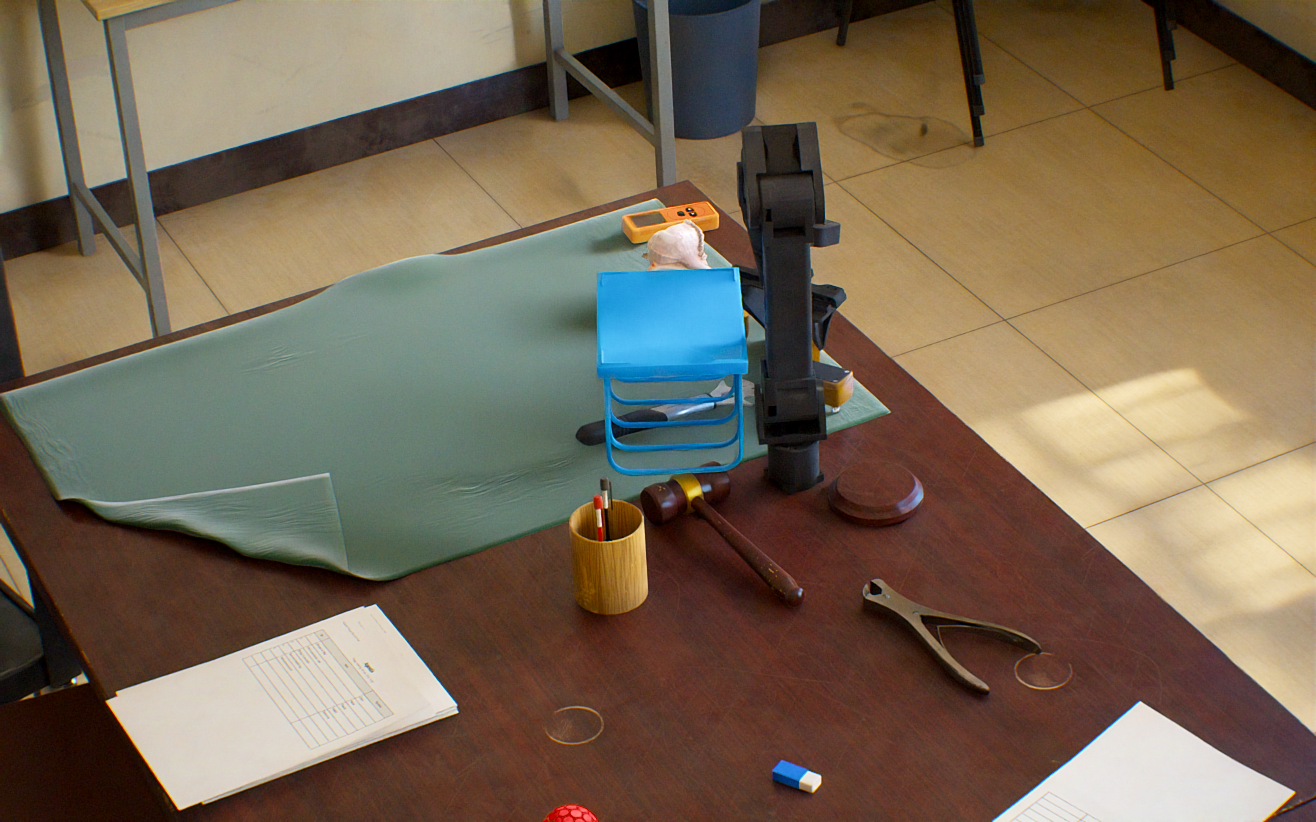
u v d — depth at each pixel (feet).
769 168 10.539
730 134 18.715
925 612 10.259
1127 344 16.373
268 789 9.690
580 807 9.265
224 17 17.736
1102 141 18.444
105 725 11.379
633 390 11.684
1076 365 16.210
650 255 12.155
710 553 10.723
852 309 16.829
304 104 18.318
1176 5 19.804
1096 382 16.053
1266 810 9.349
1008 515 10.837
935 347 16.438
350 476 11.255
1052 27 19.885
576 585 10.451
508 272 12.527
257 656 10.220
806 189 10.410
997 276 17.072
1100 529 14.876
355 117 18.521
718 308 11.057
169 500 11.158
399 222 17.954
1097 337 16.450
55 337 16.984
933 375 16.190
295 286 17.350
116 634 10.459
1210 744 9.656
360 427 11.546
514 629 10.386
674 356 10.715
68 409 11.760
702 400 11.400
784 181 10.431
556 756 9.776
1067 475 15.302
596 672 10.154
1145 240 17.355
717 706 9.964
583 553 10.316
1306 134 18.420
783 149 10.547
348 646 10.252
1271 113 18.683
